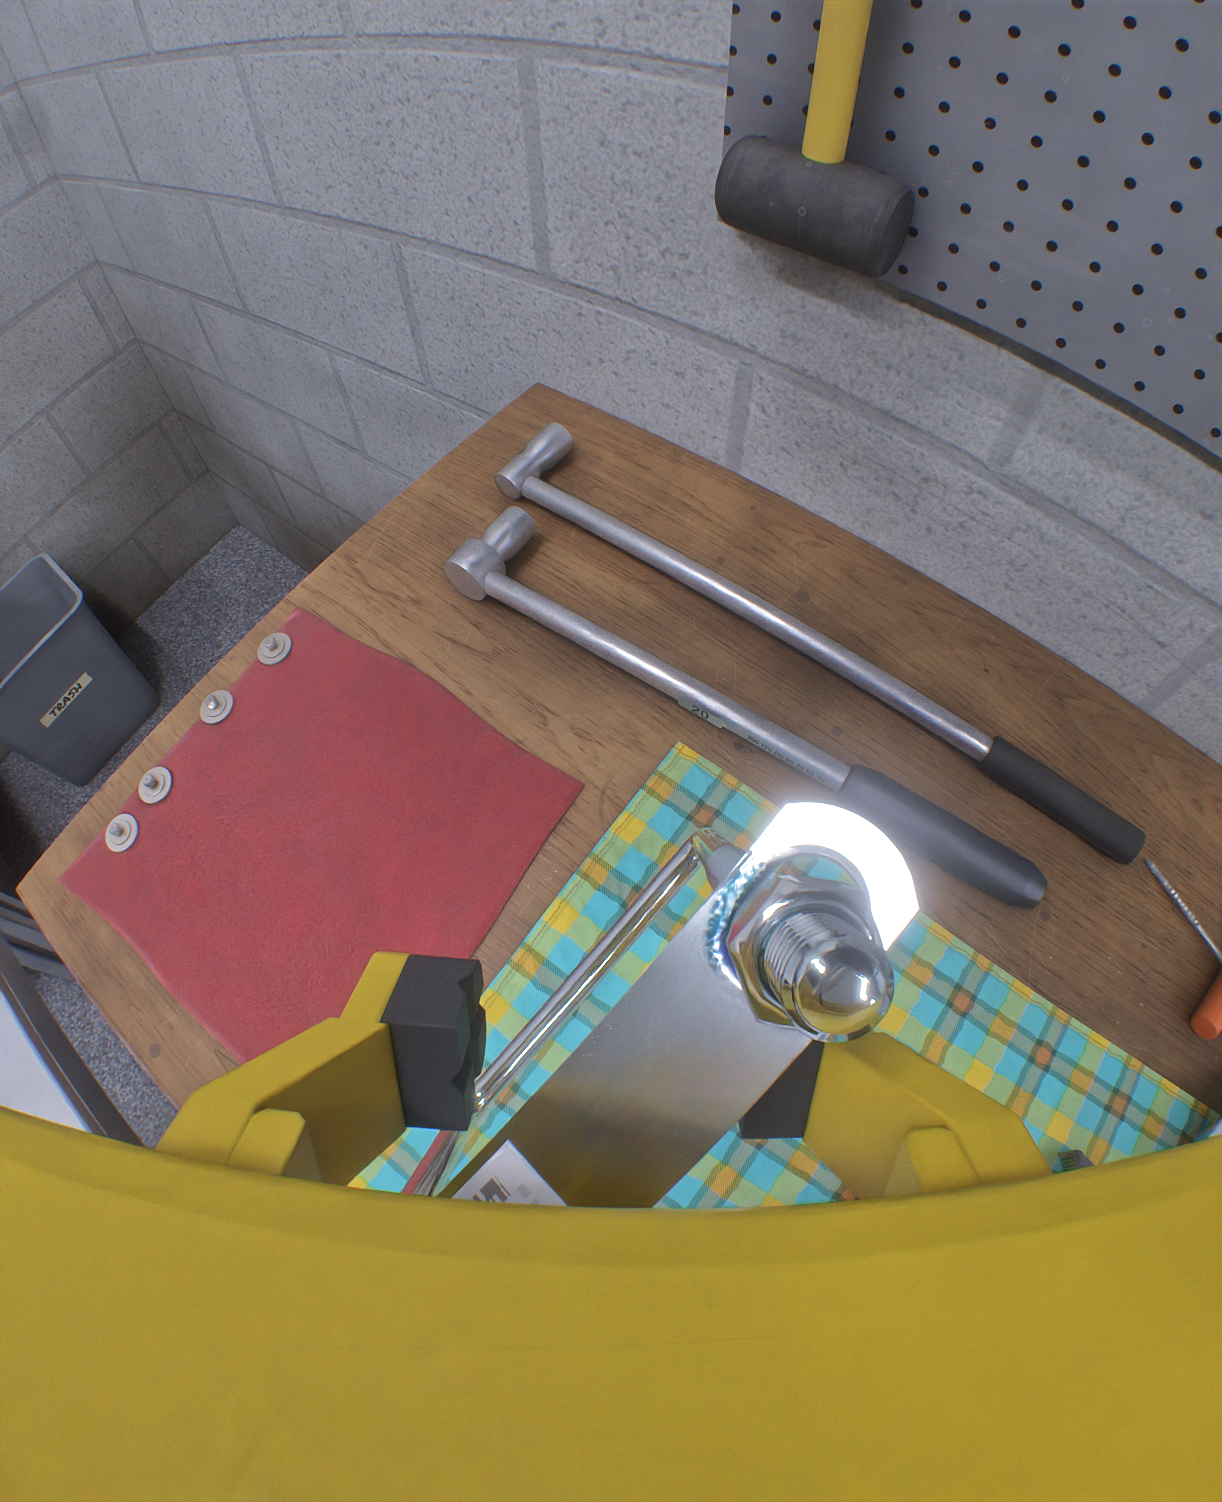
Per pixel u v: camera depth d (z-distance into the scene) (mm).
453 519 600
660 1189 72
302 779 490
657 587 562
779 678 523
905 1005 415
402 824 475
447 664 534
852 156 331
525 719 512
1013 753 463
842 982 55
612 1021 80
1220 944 419
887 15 255
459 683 526
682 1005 78
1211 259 249
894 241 333
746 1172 374
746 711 481
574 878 457
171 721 517
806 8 273
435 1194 155
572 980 210
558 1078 80
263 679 528
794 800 481
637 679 525
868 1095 74
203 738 506
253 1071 69
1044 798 455
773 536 585
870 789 449
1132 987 411
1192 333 284
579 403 667
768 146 324
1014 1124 63
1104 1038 396
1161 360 306
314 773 492
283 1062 71
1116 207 264
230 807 481
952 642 537
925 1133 63
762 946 66
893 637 539
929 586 562
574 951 436
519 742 504
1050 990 415
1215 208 230
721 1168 376
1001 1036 402
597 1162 76
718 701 484
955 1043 402
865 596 557
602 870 460
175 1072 399
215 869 460
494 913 446
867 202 308
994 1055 397
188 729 509
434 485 620
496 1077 207
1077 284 309
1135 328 304
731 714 481
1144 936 426
